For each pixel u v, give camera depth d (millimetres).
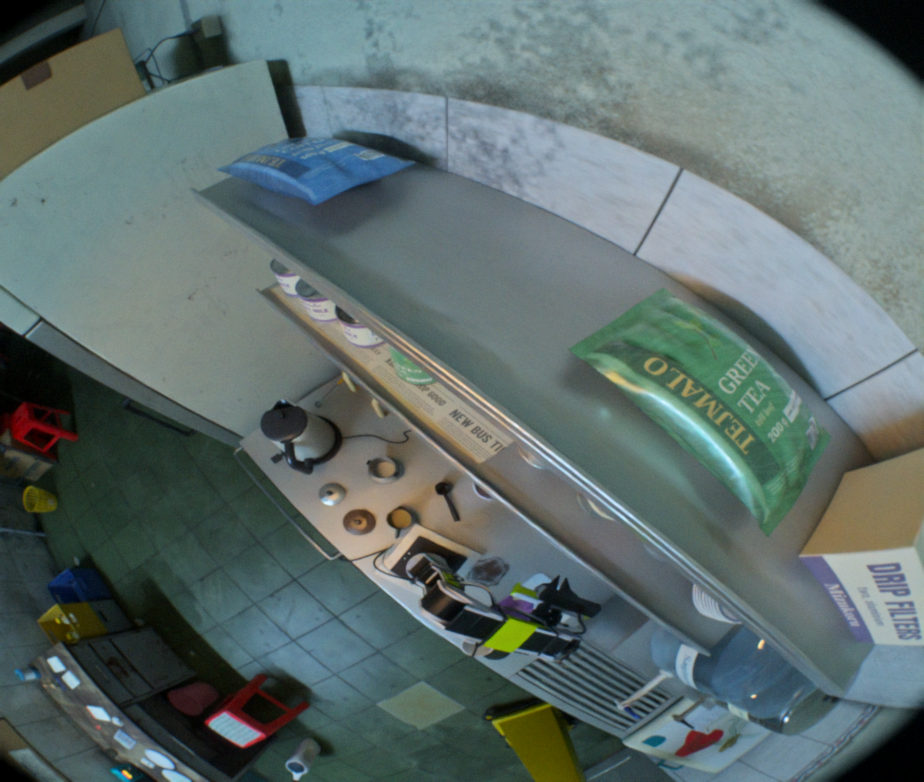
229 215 335
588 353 224
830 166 101
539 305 275
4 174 208
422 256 302
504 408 225
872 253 120
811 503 192
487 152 317
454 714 1231
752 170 154
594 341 229
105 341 543
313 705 1244
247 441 1072
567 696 724
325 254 308
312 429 901
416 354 249
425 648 1440
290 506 1791
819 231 148
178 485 1834
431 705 1264
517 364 252
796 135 102
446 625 480
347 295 268
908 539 82
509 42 168
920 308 105
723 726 513
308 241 318
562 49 152
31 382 2201
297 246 316
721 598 170
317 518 966
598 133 218
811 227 151
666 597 395
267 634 1454
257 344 874
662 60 116
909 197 62
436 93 272
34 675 526
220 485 1838
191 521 1737
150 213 421
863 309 155
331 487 996
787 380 243
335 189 313
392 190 358
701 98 129
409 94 293
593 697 676
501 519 959
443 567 748
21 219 254
